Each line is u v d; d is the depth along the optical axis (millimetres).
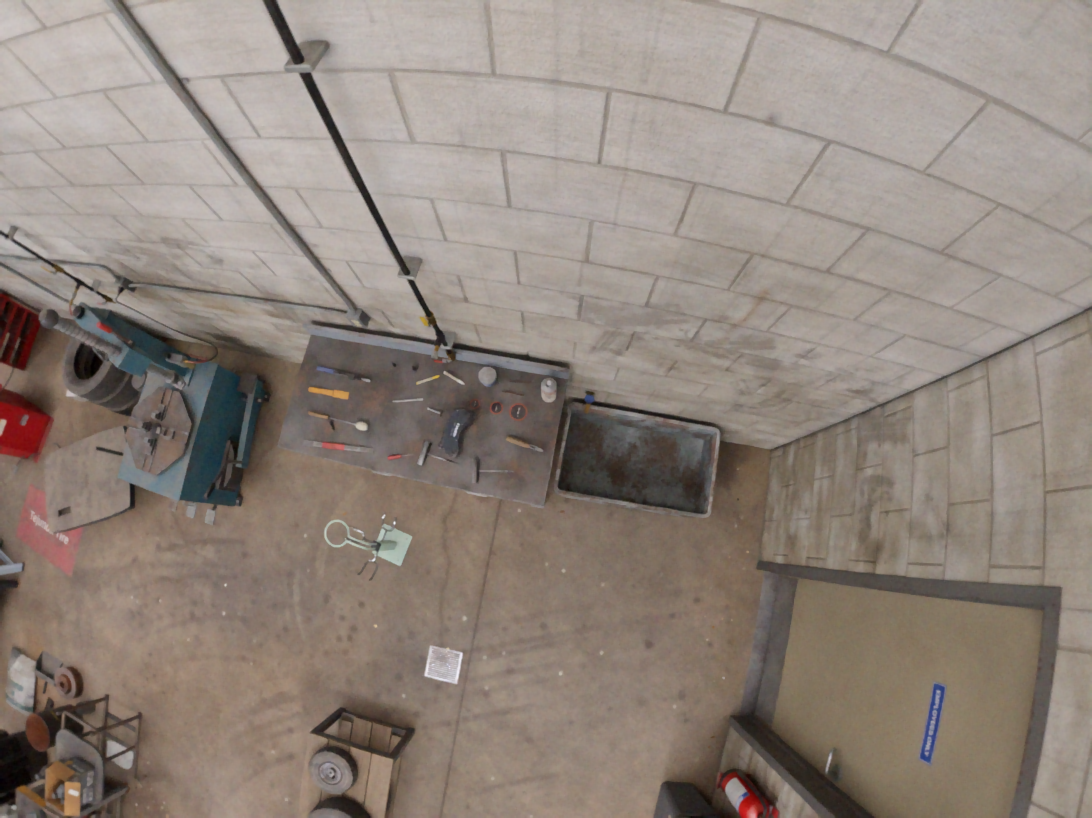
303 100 867
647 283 1396
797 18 547
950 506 1361
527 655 2741
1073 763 654
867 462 1934
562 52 703
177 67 766
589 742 2598
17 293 2793
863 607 1909
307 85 743
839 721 1804
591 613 2809
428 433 2192
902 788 1284
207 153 1056
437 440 2185
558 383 2255
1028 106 523
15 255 1961
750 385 2021
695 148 857
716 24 595
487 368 2194
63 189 1256
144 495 2939
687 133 825
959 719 1169
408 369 2269
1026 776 756
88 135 975
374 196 1193
